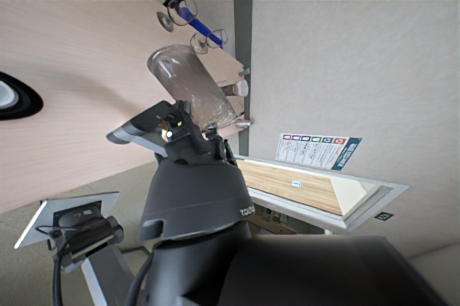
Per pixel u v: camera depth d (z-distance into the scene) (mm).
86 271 206
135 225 1138
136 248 1195
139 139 67
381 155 804
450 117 593
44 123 249
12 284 634
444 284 871
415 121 654
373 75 638
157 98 427
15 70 212
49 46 233
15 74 213
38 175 257
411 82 593
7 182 230
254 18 742
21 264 643
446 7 463
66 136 277
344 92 726
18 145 231
